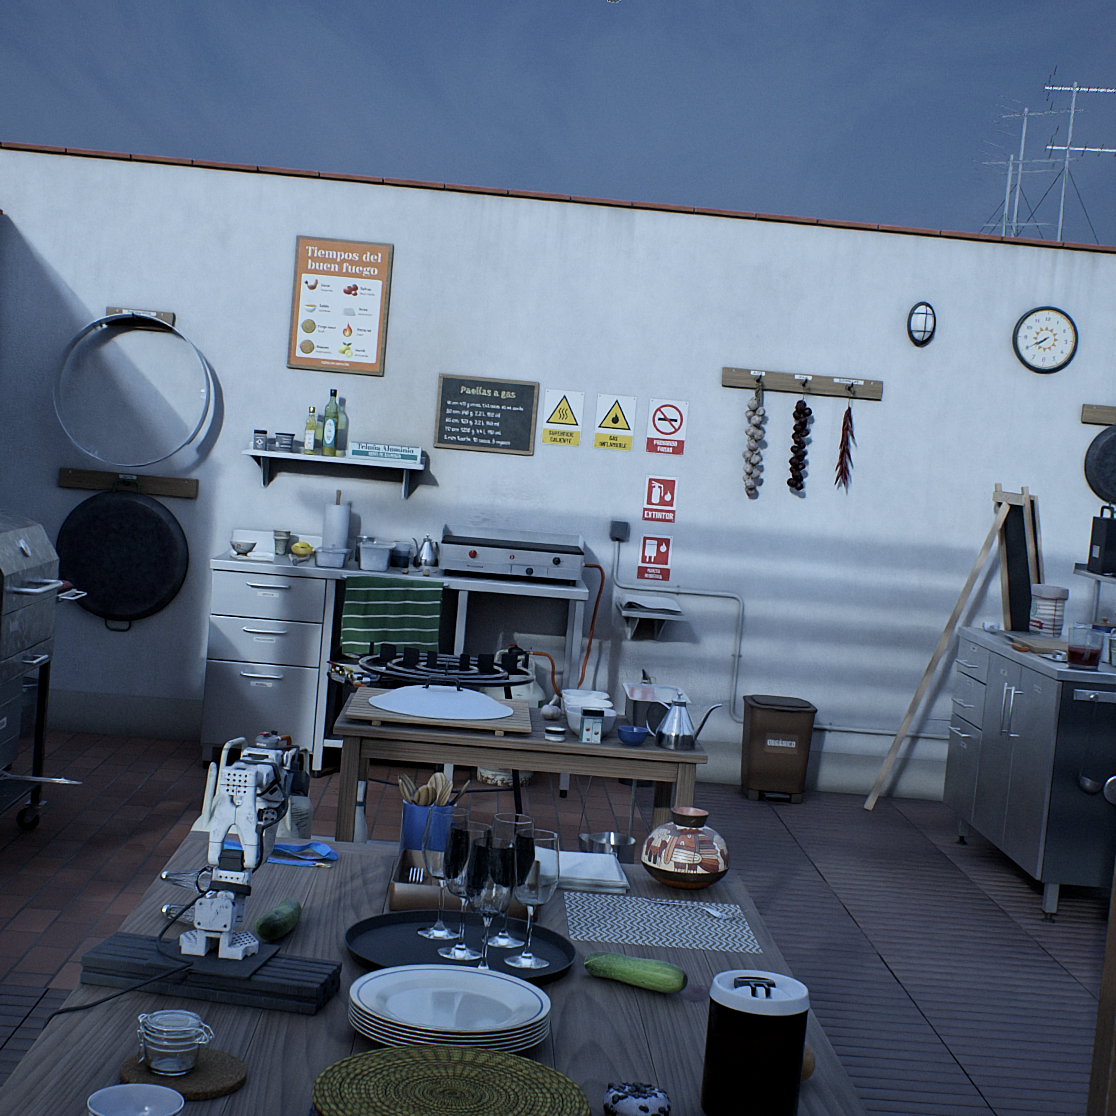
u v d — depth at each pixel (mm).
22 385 7983
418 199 7989
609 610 8166
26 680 8008
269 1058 2230
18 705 7155
